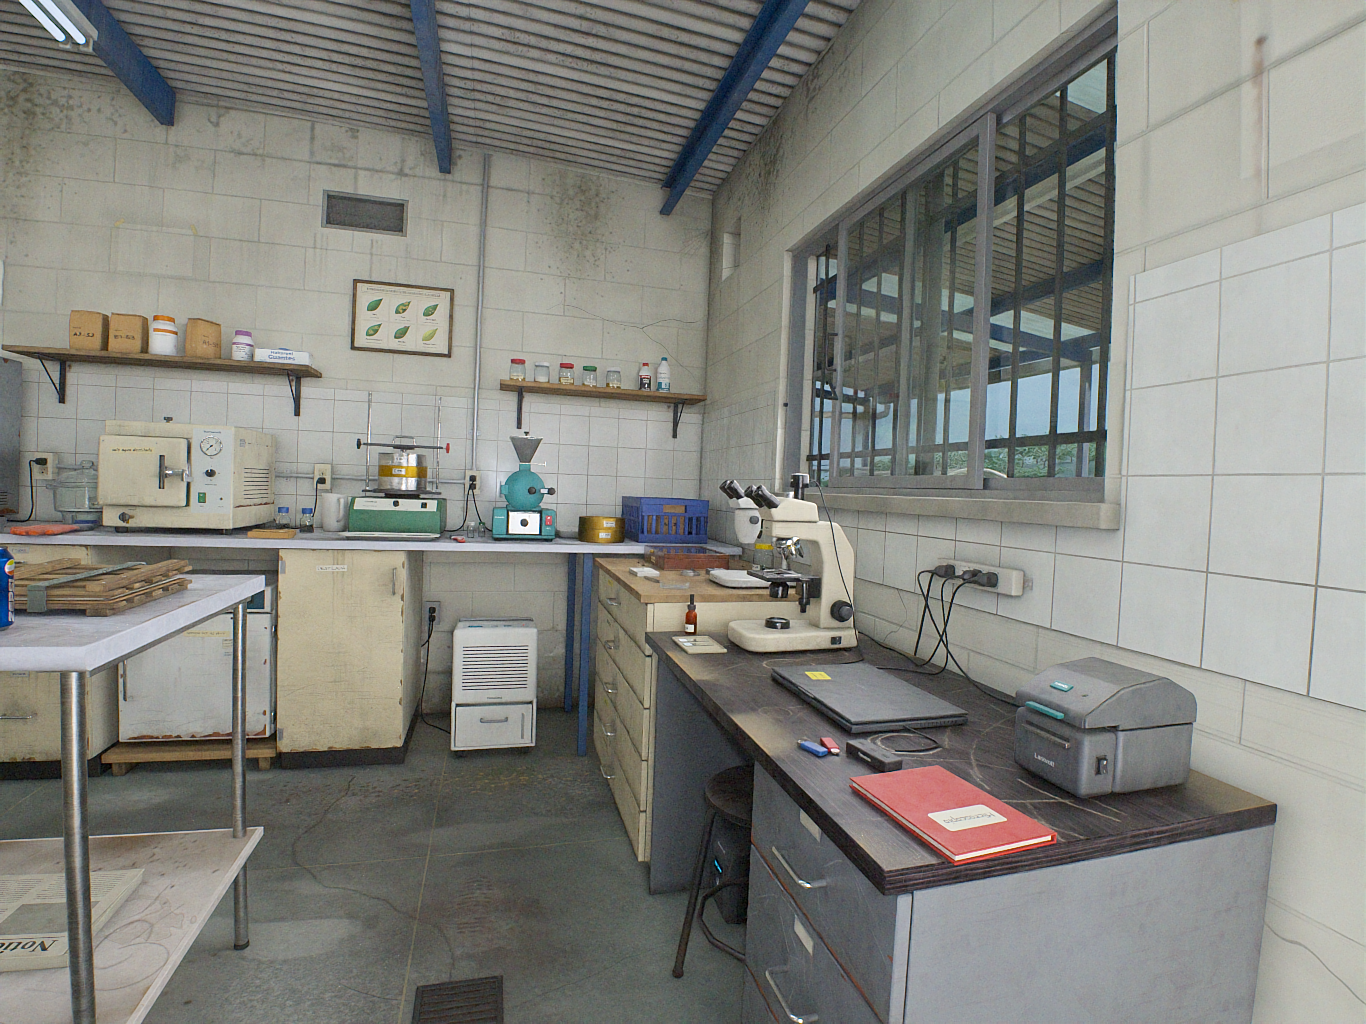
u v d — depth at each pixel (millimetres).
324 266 3046
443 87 2656
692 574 2282
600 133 3005
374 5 2243
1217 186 997
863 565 1967
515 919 1713
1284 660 886
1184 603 1030
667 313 3507
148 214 2838
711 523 3373
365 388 3115
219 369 2888
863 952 759
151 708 2408
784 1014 952
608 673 2442
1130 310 1138
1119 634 1141
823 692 1246
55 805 2120
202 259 2905
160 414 2876
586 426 3403
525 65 2540
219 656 2468
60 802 2142
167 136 2846
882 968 720
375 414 3126
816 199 2350
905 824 791
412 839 2077
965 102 1580
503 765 2674
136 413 2850
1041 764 925
